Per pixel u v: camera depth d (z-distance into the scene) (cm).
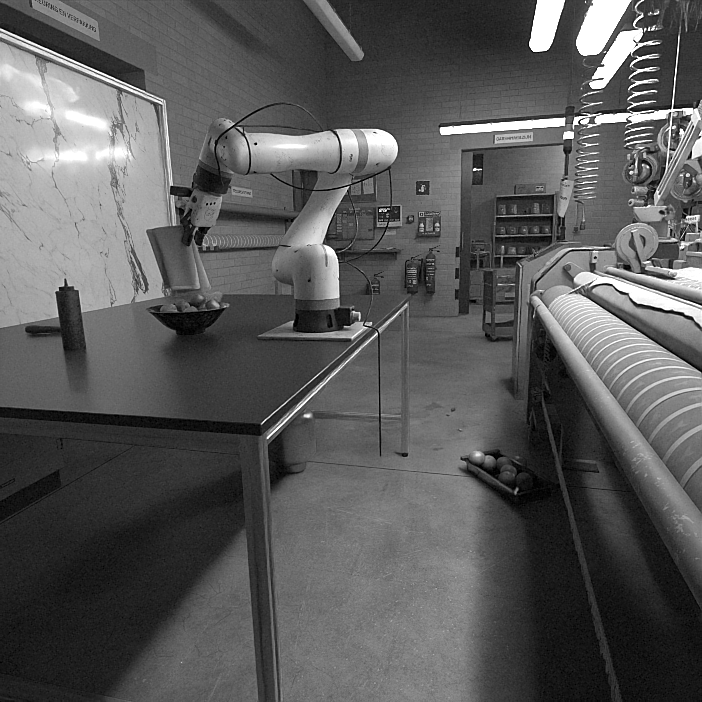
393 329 649.3
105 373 111.4
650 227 191.5
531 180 1088.9
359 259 762.3
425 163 710.4
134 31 340.9
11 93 180.1
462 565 178.4
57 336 158.9
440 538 194.8
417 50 683.7
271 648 88.0
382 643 144.7
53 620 156.4
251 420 79.9
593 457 248.3
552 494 226.0
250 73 502.4
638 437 68.4
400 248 743.3
